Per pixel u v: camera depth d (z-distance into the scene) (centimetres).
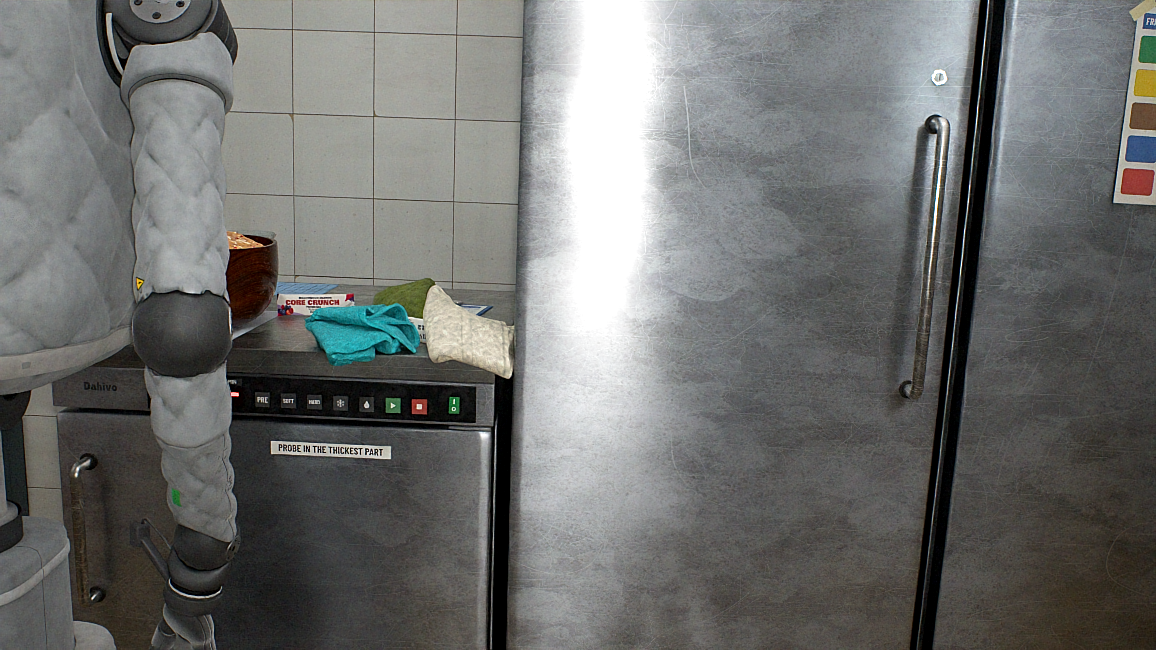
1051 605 162.4
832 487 159.4
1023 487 158.7
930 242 146.6
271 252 171.9
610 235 152.7
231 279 164.0
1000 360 154.9
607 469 159.7
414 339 163.9
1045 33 145.6
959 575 161.7
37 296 87.2
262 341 163.5
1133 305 152.8
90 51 92.6
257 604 165.6
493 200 239.7
